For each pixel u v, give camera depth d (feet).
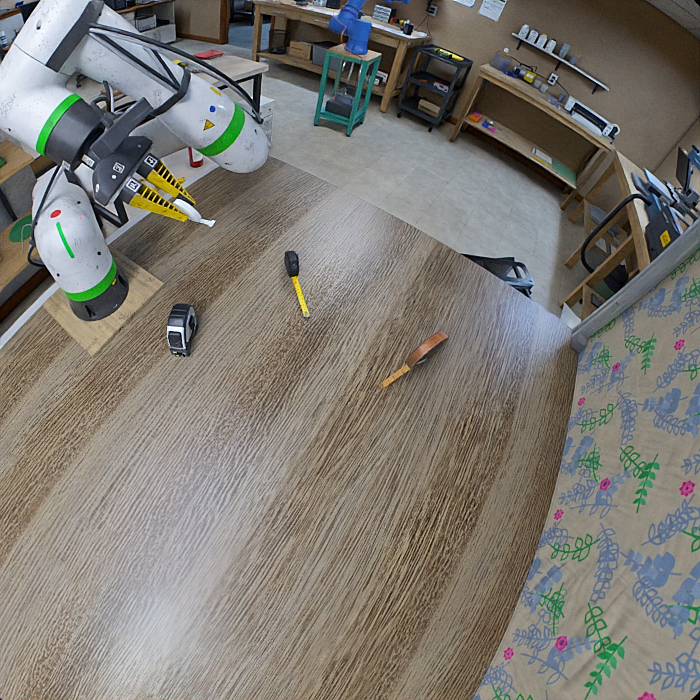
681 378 1.552
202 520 1.767
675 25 4.637
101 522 1.599
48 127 0.987
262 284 2.634
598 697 0.832
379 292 2.828
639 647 0.856
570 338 3.100
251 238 2.844
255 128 1.961
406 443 2.256
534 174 10.986
